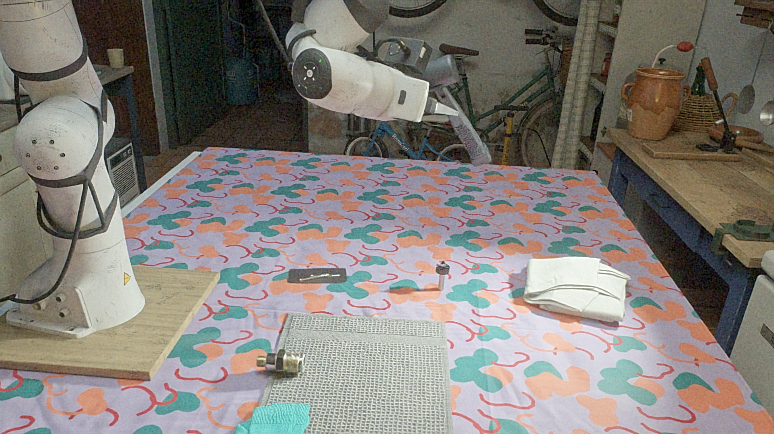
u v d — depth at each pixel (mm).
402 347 1030
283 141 4825
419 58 955
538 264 1244
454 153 4342
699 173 1961
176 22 4335
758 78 2445
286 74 7214
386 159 1969
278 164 1878
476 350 1035
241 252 1329
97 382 920
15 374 929
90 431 828
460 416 885
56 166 834
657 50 2985
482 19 3952
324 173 1821
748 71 2519
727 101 2671
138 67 4088
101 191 941
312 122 4280
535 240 1450
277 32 6374
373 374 961
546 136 4267
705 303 2279
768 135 2358
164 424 846
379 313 1129
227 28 5910
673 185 1838
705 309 2290
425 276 1266
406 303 1165
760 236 1488
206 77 4954
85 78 921
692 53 2985
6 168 2083
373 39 4001
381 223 1503
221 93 5313
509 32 3981
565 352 1041
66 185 874
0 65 2160
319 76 818
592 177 1892
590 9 3217
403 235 1445
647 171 2015
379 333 1065
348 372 963
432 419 873
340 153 4363
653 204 2040
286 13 7456
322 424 855
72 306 995
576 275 1184
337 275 1246
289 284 1212
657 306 1194
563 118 3536
